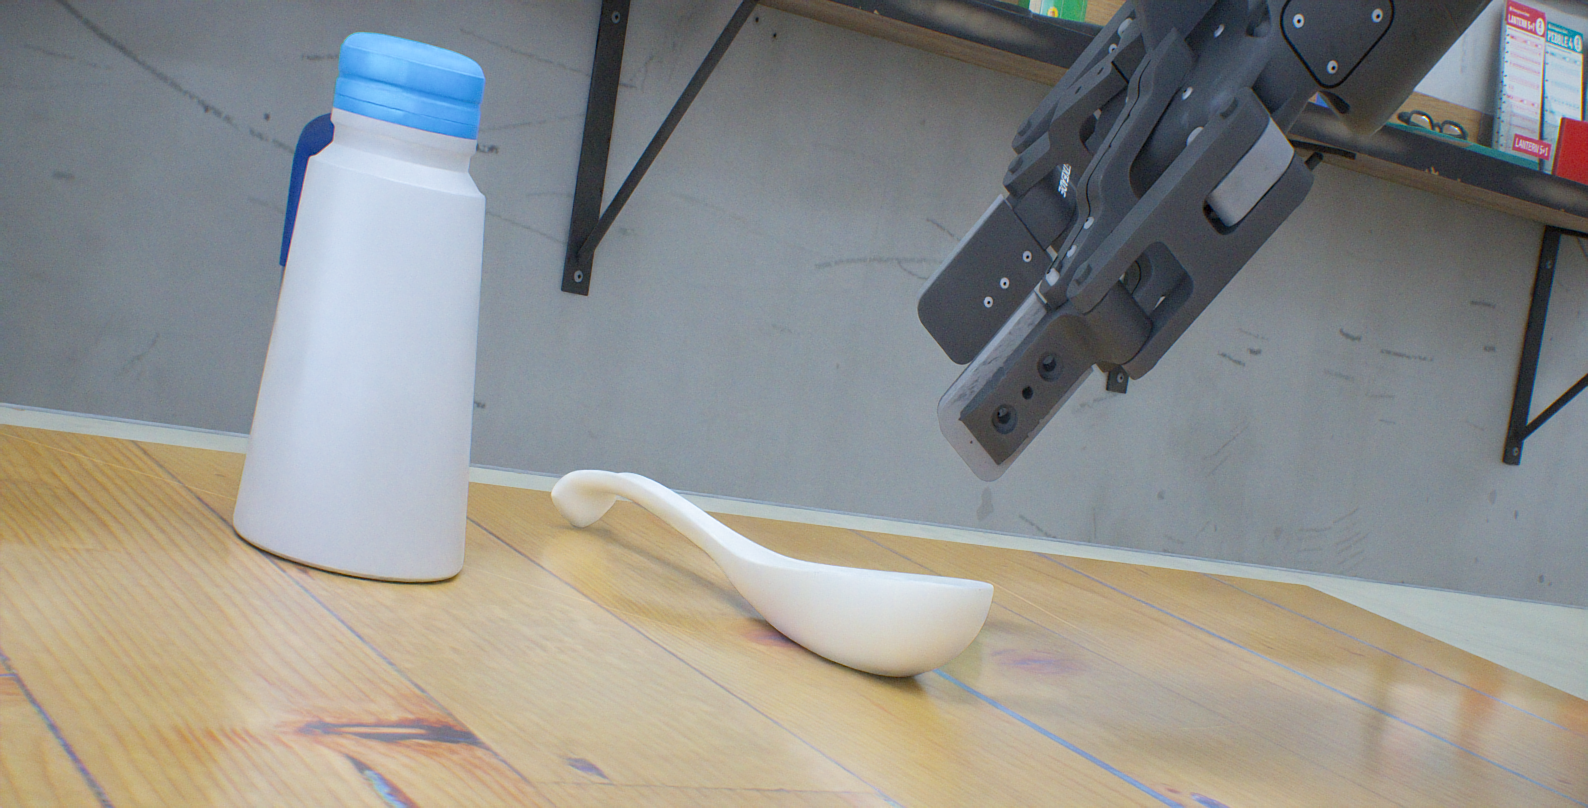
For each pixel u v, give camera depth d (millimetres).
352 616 527
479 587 587
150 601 498
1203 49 577
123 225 2023
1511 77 2958
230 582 531
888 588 578
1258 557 2885
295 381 565
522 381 2267
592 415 2317
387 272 562
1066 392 572
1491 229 3034
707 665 563
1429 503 3050
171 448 668
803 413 2462
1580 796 660
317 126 1957
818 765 497
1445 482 3062
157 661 456
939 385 2559
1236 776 582
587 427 2316
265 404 573
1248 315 2810
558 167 2253
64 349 2011
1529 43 2979
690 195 2341
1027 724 583
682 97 2116
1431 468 3042
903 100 2471
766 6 2357
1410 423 3005
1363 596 971
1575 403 3189
